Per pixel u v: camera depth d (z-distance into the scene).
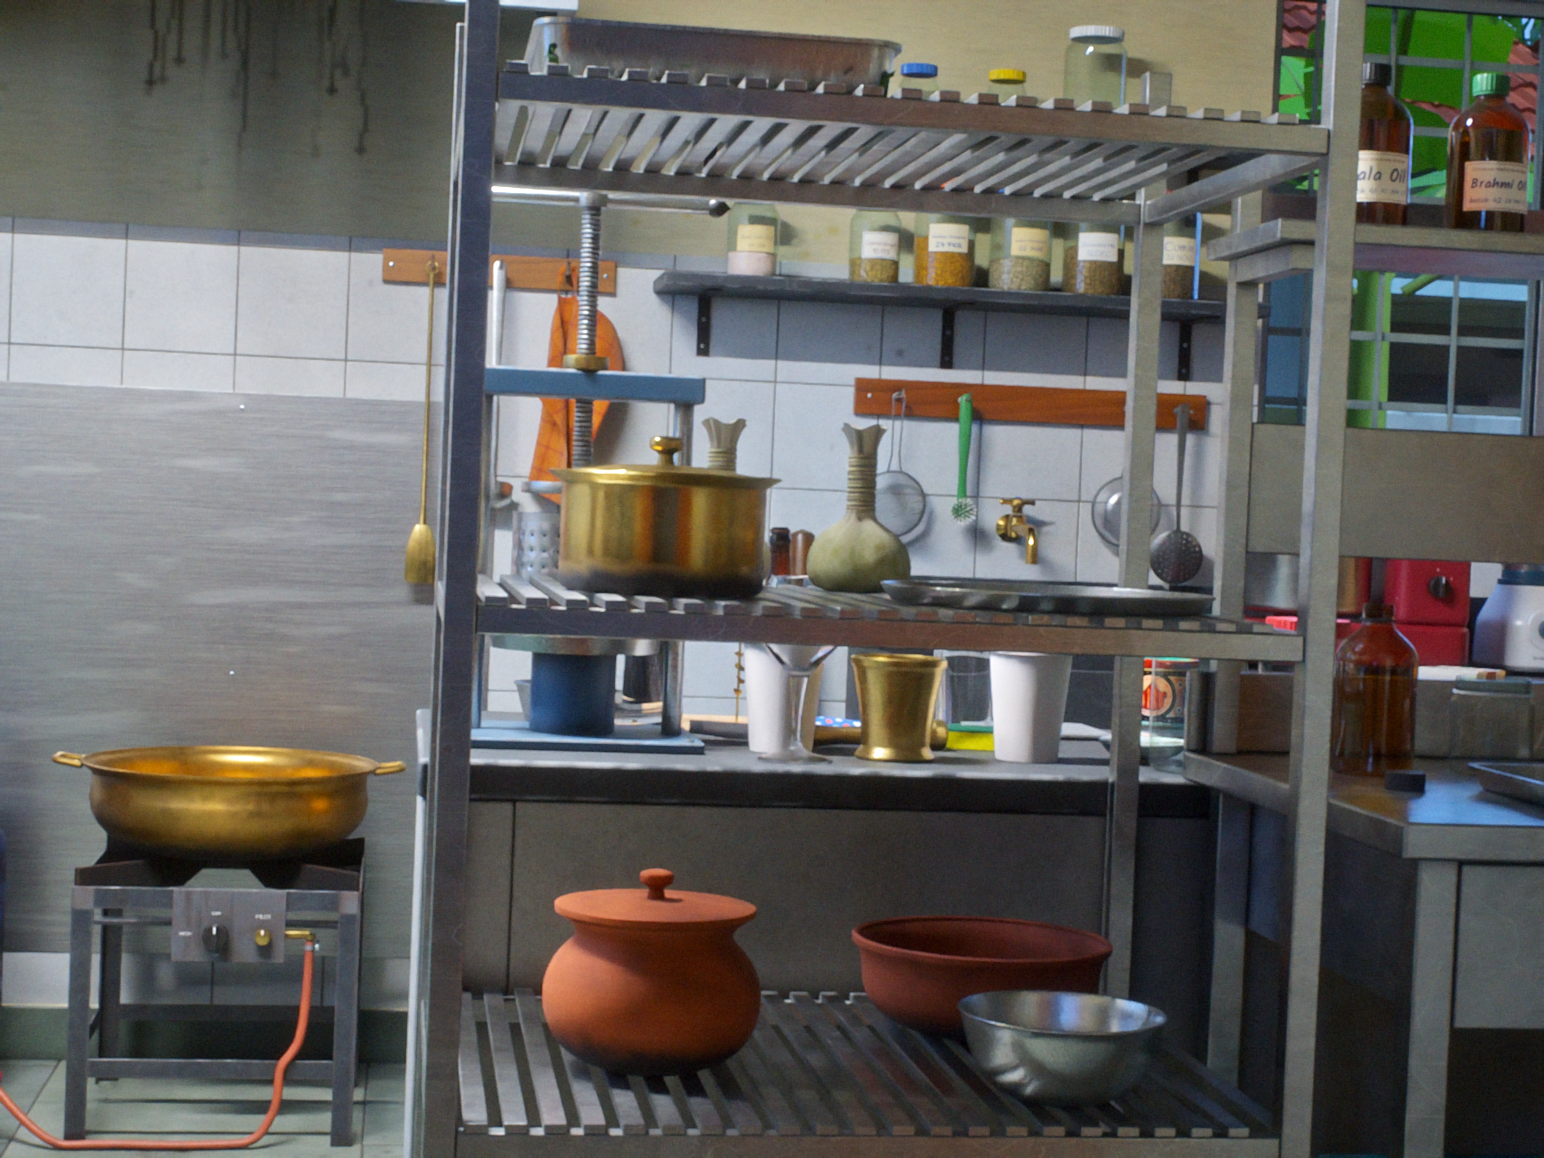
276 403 4.701
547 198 2.625
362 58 4.708
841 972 2.503
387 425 4.732
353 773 4.219
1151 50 4.927
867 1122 1.966
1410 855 1.975
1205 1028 2.506
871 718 2.591
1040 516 4.924
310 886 4.199
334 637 4.731
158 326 4.668
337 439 4.719
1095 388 4.931
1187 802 2.549
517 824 2.452
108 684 4.673
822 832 2.496
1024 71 4.753
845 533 2.332
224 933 4.074
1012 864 2.525
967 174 2.383
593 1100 2.000
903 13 4.854
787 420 4.845
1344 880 2.247
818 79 1.984
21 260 4.629
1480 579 5.060
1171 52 4.933
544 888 2.458
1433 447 2.526
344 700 4.737
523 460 4.774
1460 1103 2.603
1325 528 1.991
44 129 4.629
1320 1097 2.581
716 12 4.801
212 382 4.686
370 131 4.715
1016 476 4.914
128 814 4.129
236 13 4.672
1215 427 4.969
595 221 2.631
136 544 4.672
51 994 4.681
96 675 4.670
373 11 4.708
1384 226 2.329
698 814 2.477
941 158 2.251
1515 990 2.021
